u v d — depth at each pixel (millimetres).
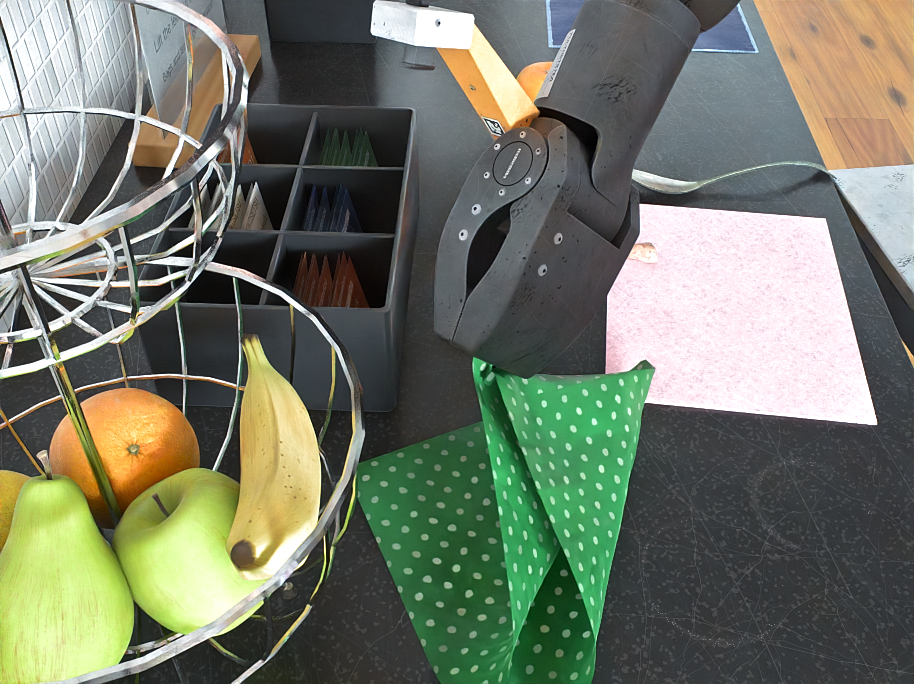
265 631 538
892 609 551
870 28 3038
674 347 705
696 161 890
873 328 725
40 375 683
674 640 536
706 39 1068
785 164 861
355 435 430
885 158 2490
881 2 3178
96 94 869
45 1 764
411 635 537
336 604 551
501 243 522
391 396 648
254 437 477
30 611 409
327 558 416
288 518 413
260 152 805
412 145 735
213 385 646
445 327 513
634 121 506
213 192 736
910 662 527
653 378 681
